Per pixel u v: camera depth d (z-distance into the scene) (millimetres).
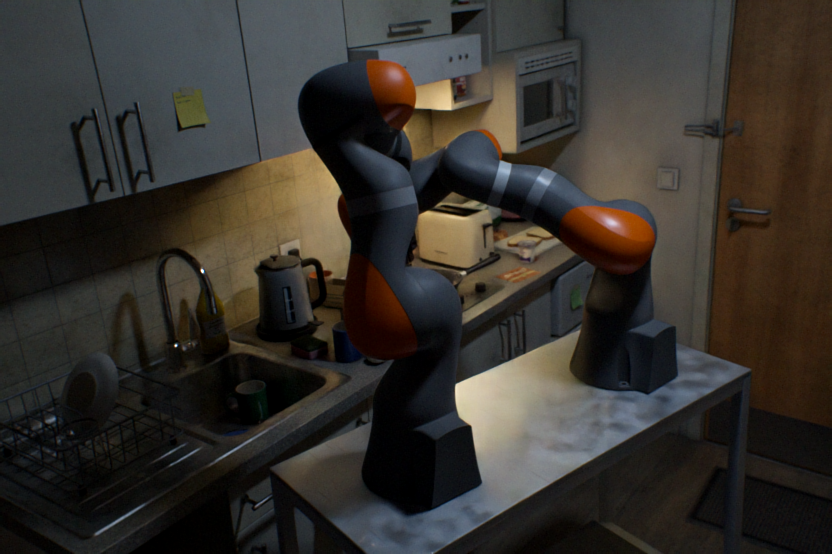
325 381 2113
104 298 2113
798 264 2961
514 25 2905
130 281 2163
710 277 3165
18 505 1685
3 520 1679
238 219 2415
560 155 3385
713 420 3352
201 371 2220
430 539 1501
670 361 1997
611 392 1979
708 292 3182
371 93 1484
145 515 1620
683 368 2080
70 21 1631
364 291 1496
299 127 2145
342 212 2233
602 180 3306
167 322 2158
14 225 1909
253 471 1799
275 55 2045
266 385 2275
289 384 2214
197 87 1877
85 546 1548
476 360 2554
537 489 1626
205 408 2243
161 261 2082
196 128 1891
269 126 2063
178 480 1716
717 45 2879
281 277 2310
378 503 1611
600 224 1866
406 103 1519
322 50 2170
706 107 2977
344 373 2138
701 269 3161
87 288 2072
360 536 1521
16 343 1958
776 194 2930
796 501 3014
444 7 2564
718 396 1992
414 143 3034
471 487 1632
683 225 3163
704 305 3201
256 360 2276
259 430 1884
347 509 1599
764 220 2981
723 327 3200
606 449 1748
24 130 1592
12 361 1958
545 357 2176
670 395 1953
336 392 2041
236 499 1817
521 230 3255
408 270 1564
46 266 1982
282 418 1927
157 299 2237
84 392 1863
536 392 1997
